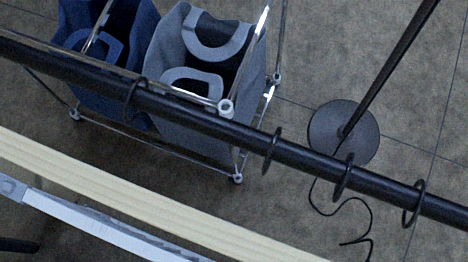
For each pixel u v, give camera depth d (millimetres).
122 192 302
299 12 1750
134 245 792
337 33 1719
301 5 1758
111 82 384
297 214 1543
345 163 359
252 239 291
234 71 1587
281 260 286
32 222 1569
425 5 780
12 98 1704
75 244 1543
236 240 291
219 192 1574
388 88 1652
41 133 1659
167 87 856
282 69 1688
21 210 1583
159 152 1621
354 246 1505
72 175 307
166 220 296
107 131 1650
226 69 1593
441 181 1550
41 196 822
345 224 1526
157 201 300
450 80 1651
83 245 1541
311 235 1522
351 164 354
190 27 1192
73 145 1641
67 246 1542
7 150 314
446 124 1605
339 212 1538
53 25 1783
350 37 1713
